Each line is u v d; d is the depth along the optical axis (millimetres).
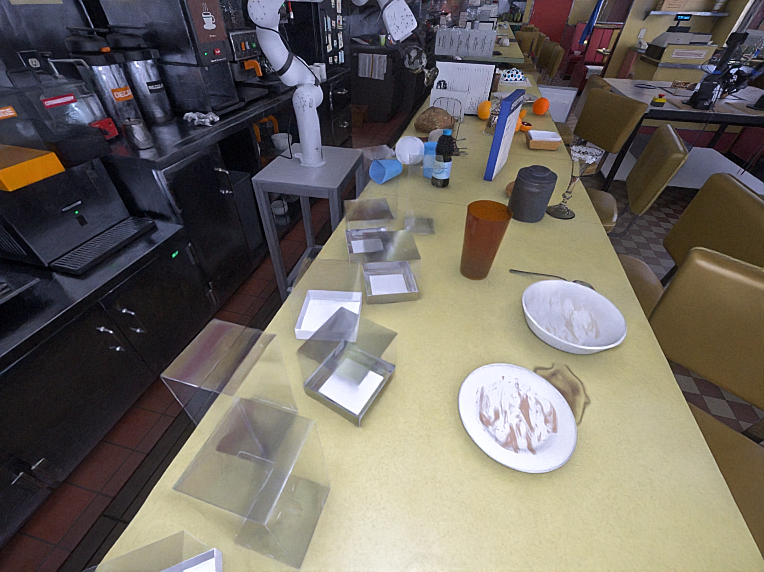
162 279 1380
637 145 3316
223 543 360
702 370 786
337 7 2593
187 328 1570
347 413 453
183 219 1441
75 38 1270
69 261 1189
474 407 470
